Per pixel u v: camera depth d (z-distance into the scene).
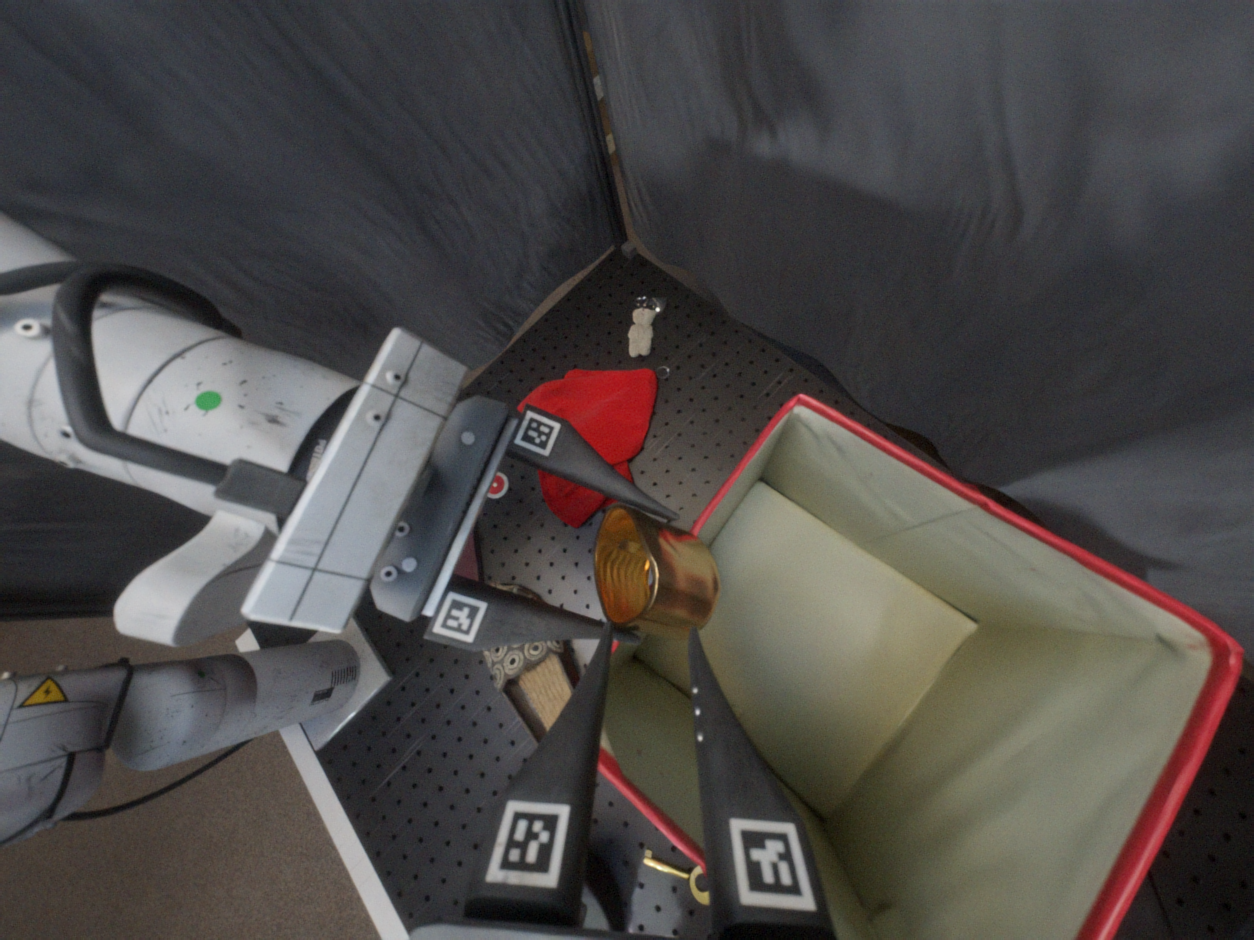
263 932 1.270
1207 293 0.258
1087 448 0.384
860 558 0.470
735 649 0.491
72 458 0.150
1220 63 0.191
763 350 0.631
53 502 0.421
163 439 0.147
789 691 0.472
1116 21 0.208
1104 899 0.207
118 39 0.280
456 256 0.546
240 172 0.362
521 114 0.488
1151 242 0.255
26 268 0.136
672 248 0.659
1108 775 0.240
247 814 1.378
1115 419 0.342
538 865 0.104
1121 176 0.239
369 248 0.465
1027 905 0.235
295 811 1.356
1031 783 0.276
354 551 0.123
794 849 0.108
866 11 0.271
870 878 0.342
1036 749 0.288
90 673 0.336
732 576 0.493
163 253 0.352
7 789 0.280
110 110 0.295
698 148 0.469
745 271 0.551
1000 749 0.310
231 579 0.153
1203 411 0.298
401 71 0.395
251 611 0.110
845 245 0.418
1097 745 0.255
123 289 0.136
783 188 0.419
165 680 0.378
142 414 0.146
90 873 1.407
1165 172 0.226
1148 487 0.378
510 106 0.475
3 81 0.258
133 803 0.430
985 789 0.303
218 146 0.343
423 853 0.508
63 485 0.414
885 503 0.345
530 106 0.487
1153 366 0.298
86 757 0.317
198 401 0.149
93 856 1.422
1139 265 0.269
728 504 0.358
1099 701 0.271
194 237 0.360
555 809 0.115
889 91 0.293
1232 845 0.397
